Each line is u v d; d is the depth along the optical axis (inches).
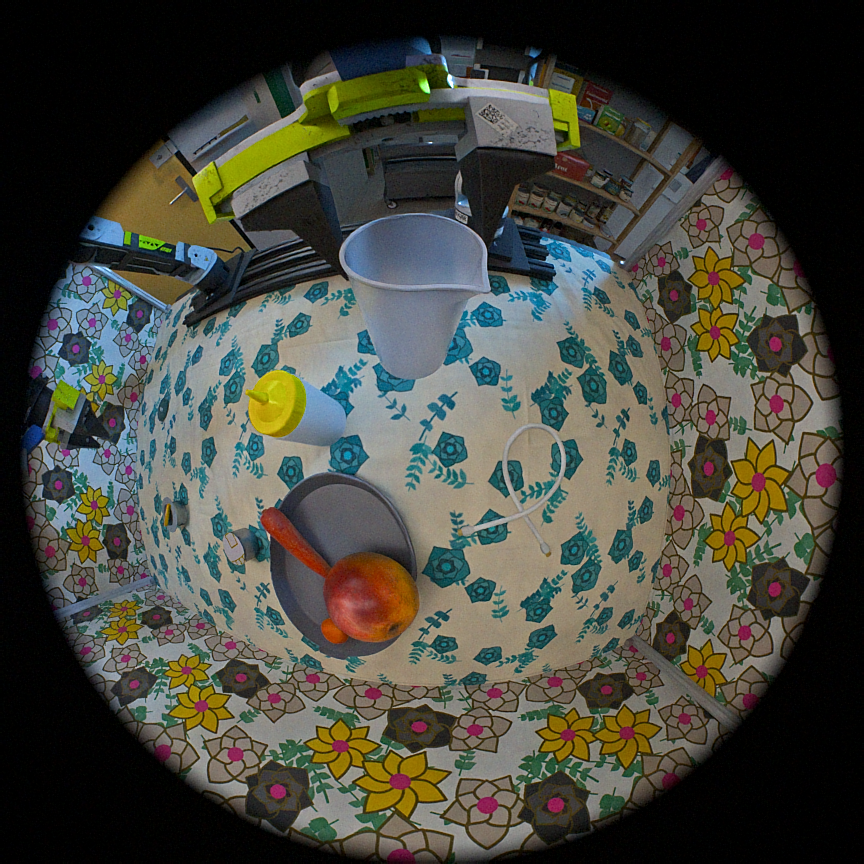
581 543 14.07
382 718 9.49
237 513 14.29
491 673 13.53
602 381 14.63
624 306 15.01
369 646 12.87
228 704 5.83
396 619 8.99
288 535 11.84
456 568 14.08
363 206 52.04
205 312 13.82
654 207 22.71
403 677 13.56
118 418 11.27
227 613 13.77
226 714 4.90
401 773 4.76
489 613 13.88
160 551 14.02
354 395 14.64
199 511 14.29
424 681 13.53
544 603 13.87
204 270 10.47
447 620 13.88
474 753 6.34
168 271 7.31
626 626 13.51
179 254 6.95
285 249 14.72
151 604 10.14
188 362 15.04
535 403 14.56
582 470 14.32
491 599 13.94
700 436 10.66
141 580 11.76
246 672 9.92
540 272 14.19
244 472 14.44
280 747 4.48
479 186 2.44
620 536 14.04
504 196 2.58
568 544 14.08
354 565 9.81
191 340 15.19
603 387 14.60
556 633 13.68
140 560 12.76
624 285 15.16
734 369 6.41
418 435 14.49
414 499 14.31
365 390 14.65
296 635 13.76
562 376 14.64
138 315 10.91
